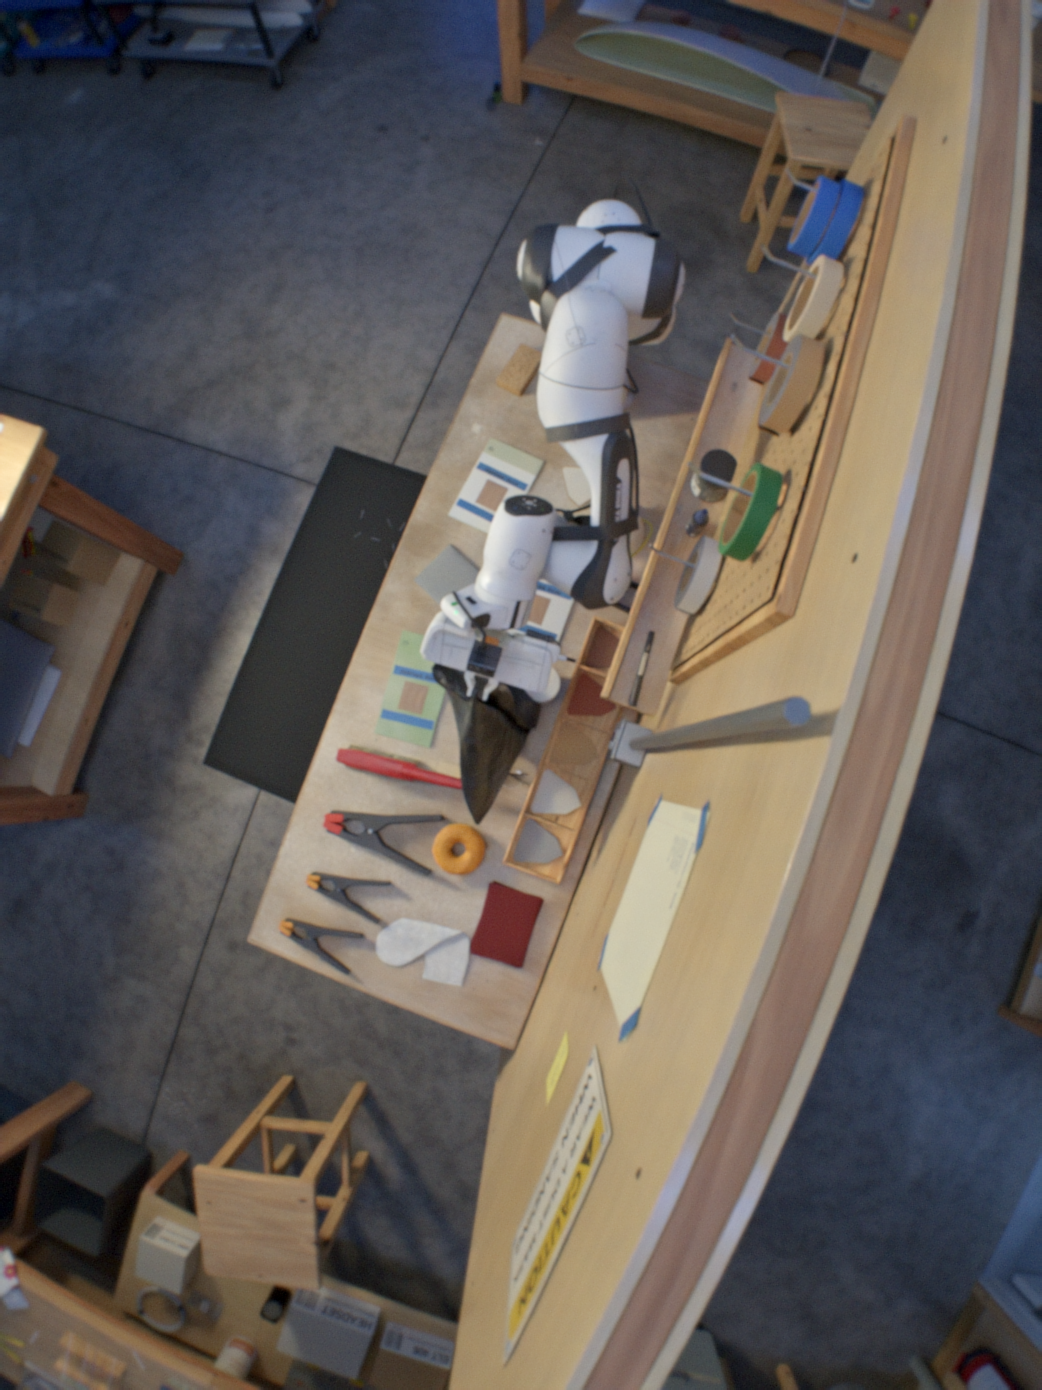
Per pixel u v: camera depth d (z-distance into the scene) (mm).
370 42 2639
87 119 2621
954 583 406
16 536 1504
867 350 593
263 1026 2128
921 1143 2053
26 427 1431
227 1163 1564
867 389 556
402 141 2549
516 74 2411
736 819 521
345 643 2272
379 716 1406
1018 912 2150
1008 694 2245
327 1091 2100
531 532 917
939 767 2216
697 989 456
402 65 2613
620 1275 357
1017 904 2154
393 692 1412
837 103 1889
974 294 433
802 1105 2081
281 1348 1618
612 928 841
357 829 1383
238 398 2401
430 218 2492
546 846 1366
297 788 2214
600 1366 347
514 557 930
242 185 2532
